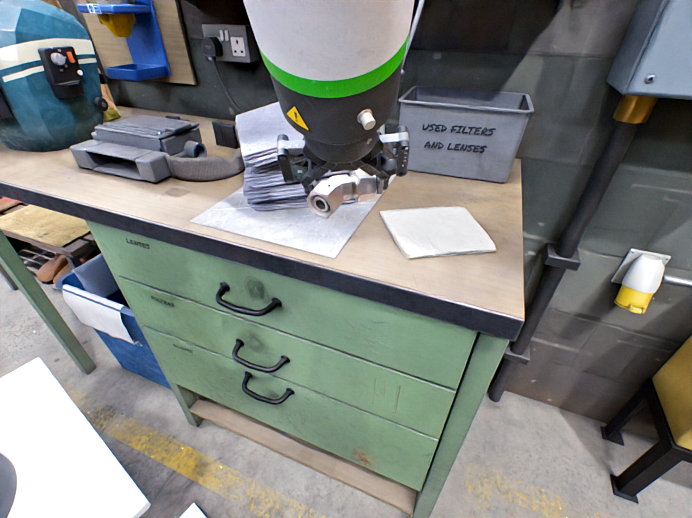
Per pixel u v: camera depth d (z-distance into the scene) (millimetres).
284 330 628
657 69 554
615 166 738
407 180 739
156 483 1061
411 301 460
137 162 689
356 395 657
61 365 1407
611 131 719
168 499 1027
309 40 183
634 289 855
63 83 808
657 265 835
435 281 465
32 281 1110
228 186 707
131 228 623
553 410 1266
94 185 706
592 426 1218
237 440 1169
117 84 1226
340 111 236
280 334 641
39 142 840
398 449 710
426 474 726
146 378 1361
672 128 716
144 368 1292
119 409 1255
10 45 733
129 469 1093
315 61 195
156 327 834
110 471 361
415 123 715
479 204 651
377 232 566
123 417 1231
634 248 872
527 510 1012
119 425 1207
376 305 500
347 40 183
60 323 1223
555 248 923
